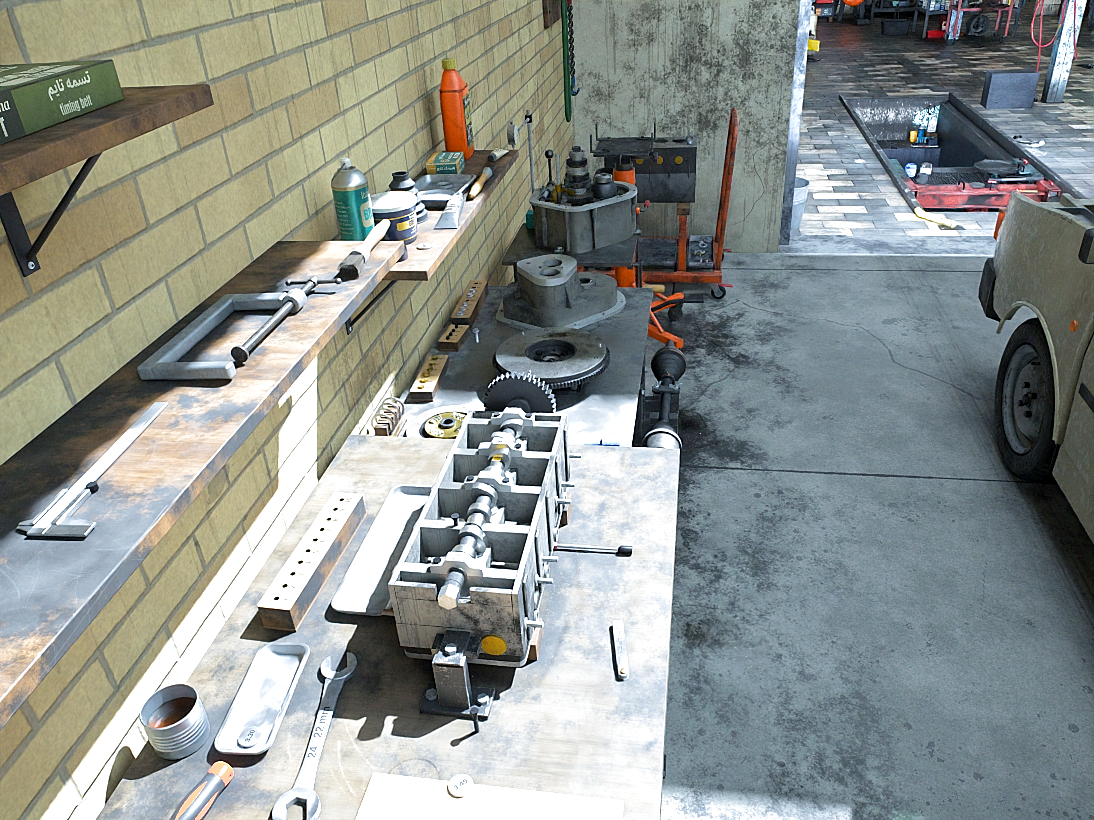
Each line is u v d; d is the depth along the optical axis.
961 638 2.250
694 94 4.364
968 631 2.269
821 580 2.470
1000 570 2.463
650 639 1.148
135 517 0.749
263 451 1.365
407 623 1.069
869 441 3.076
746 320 4.004
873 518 2.700
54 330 0.905
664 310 4.151
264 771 1.000
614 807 0.932
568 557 1.301
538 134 3.599
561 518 1.364
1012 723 2.012
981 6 10.298
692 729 2.052
